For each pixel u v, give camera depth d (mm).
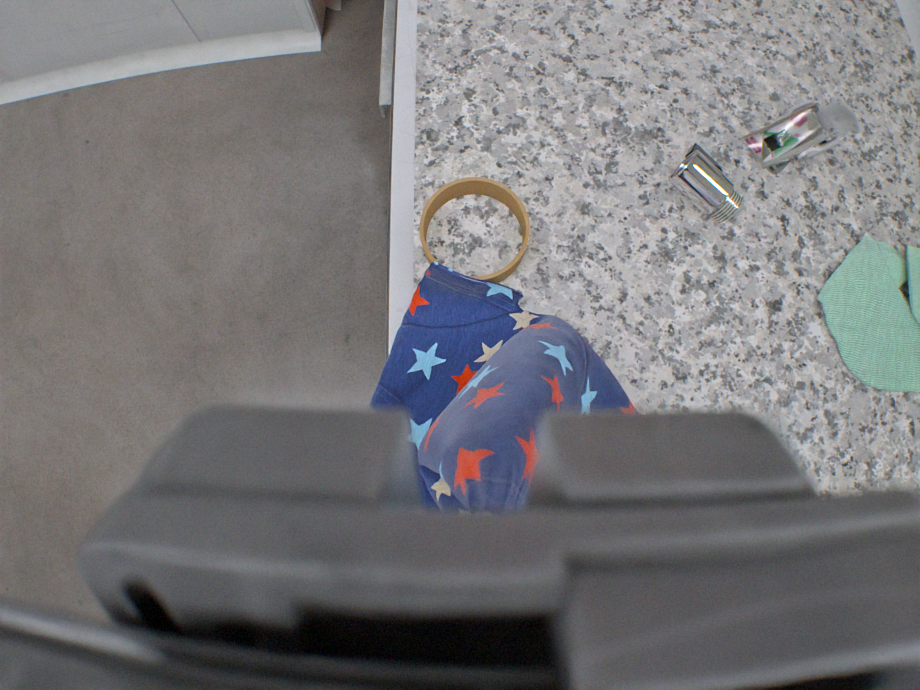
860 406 365
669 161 407
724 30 432
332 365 1139
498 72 426
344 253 1188
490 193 398
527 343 279
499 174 408
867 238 376
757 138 383
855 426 362
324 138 1246
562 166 408
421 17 440
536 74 425
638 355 378
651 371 375
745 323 380
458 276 359
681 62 425
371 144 1239
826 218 395
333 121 1255
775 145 405
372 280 1174
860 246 376
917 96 418
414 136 417
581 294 388
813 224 394
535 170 408
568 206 401
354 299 1166
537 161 409
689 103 417
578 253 394
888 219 394
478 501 137
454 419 212
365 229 1197
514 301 377
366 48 1295
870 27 434
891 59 426
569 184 405
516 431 185
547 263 393
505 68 427
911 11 440
